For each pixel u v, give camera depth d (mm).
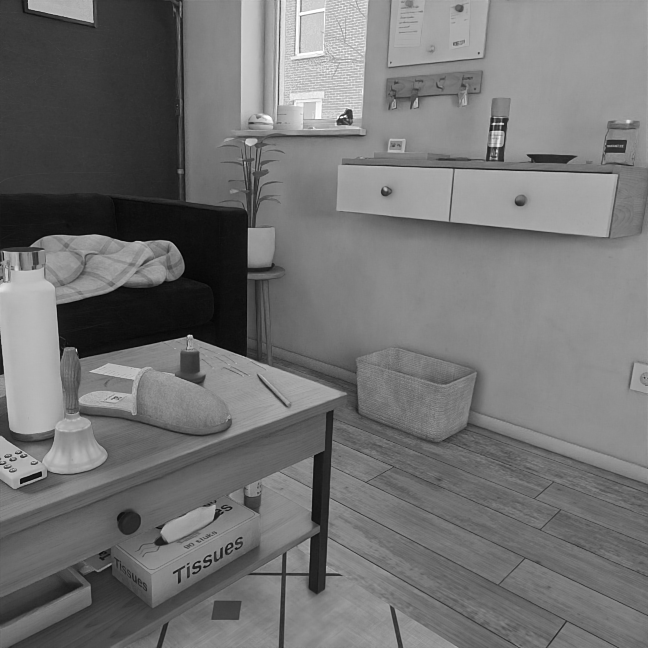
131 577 949
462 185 1655
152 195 2846
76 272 1761
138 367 1201
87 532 774
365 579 1253
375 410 2040
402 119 2066
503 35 1786
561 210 1484
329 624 1117
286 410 1018
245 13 2531
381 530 1426
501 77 1809
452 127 1944
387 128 2114
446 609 1176
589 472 1752
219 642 1065
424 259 2094
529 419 1920
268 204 2585
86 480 769
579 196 1450
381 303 2252
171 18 2741
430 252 2073
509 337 1923
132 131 2710
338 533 1407
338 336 2427
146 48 2681
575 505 1571
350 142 2234
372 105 2141
